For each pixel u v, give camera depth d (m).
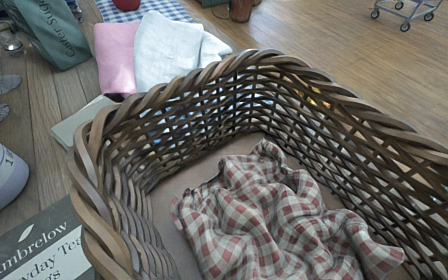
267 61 0.261
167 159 0.273
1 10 0.497
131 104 0.200
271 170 0.284
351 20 2.674
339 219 0.229
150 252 0.180
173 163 0.285
